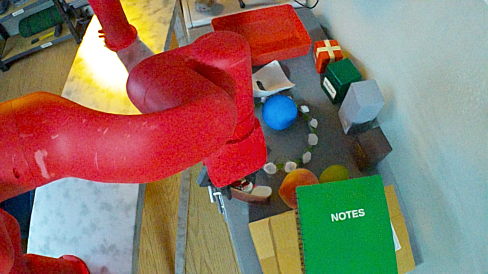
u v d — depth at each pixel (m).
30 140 0.191
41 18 1.805
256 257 0.548
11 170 0.178
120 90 0.880
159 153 0.238
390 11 0.531
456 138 0.415
